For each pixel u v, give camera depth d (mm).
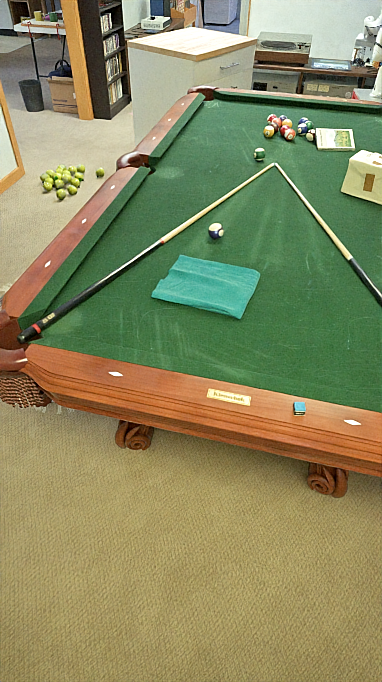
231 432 1015
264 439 1002
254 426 951
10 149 3410
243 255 1478
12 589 1414
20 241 2898
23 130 4354
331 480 1566
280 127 2379
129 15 5076
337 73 3433
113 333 1194
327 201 1770
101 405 1070
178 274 1378
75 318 1235
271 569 1472
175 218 1649
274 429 944
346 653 1307
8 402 1180
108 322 1225
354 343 1182
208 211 1678
